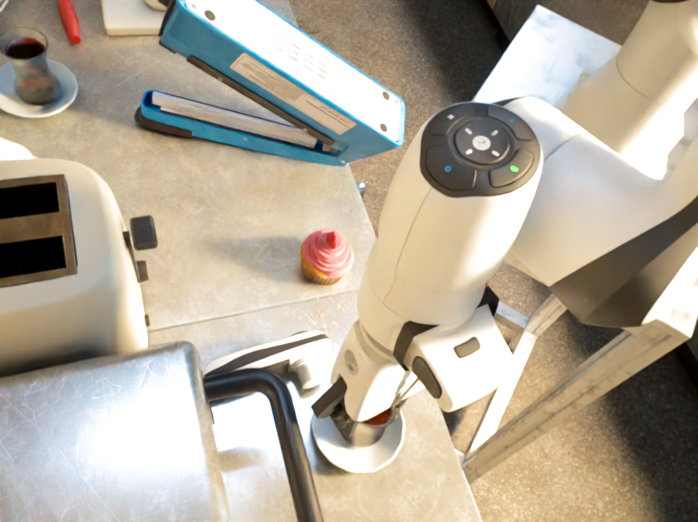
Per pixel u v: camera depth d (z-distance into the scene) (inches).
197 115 33.32
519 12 88.89
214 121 33.41
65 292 20.85
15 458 19.97
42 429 20.49
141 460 20.47
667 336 33.10
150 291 29.49
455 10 99.93
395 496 26.67
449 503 26.89
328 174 34.61
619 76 32.79
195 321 29.13
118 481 20.07
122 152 33.13
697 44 29.46
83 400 21.11
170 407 21.42
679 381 73.10
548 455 66.20
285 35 29.63
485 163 14.40
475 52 95.84
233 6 28.21
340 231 32.86
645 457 67.87
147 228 23.74
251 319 29.59
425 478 27.24
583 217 16.22
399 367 20.46
